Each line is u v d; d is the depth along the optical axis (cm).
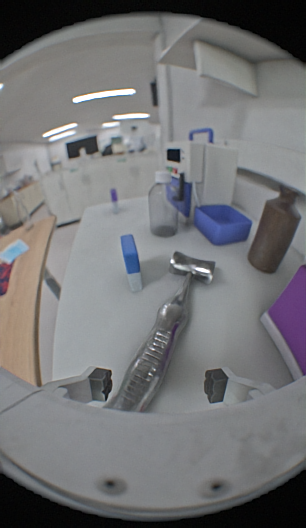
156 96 154.3
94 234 35.9
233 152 25.8
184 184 31.1
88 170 198.2
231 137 37.0
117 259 28.1
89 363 14.6
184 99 48.1
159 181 25.8
